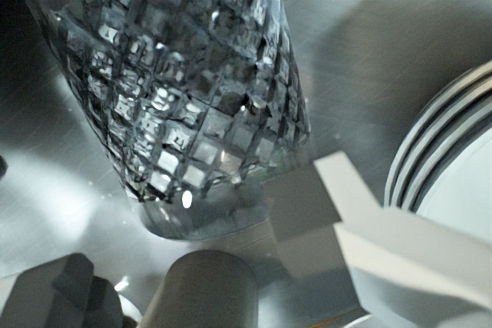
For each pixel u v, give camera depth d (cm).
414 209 12.5
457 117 12.8
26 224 25.5
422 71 18.6
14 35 19.5
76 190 23.8
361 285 5.6
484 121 11.3
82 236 25.6
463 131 11.5
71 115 21.4
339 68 18.9
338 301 6.0
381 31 17.9
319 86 19.4
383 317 5.7
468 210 17.0
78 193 23.9
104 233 25.3
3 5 18.8
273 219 5.6
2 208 25.0
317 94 19.6
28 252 26.7
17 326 5.7
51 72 20.3
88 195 23.9
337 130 20.4
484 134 10.5
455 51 18.0
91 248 26.0
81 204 24.3
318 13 17.8
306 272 5.6
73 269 6.6
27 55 19.9
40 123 21.8
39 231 25.7
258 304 27.2
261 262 25.4
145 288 27.4
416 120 14.2
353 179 5.6
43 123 21.8
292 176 6.2
